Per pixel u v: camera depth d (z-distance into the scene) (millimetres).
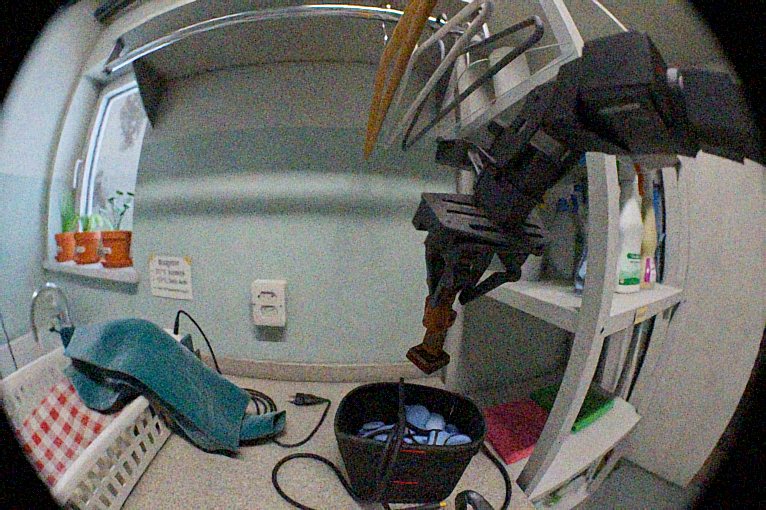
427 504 213
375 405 359
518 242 175
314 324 551
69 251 431
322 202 531
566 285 390
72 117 349
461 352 613
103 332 209
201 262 499
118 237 459
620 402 398
